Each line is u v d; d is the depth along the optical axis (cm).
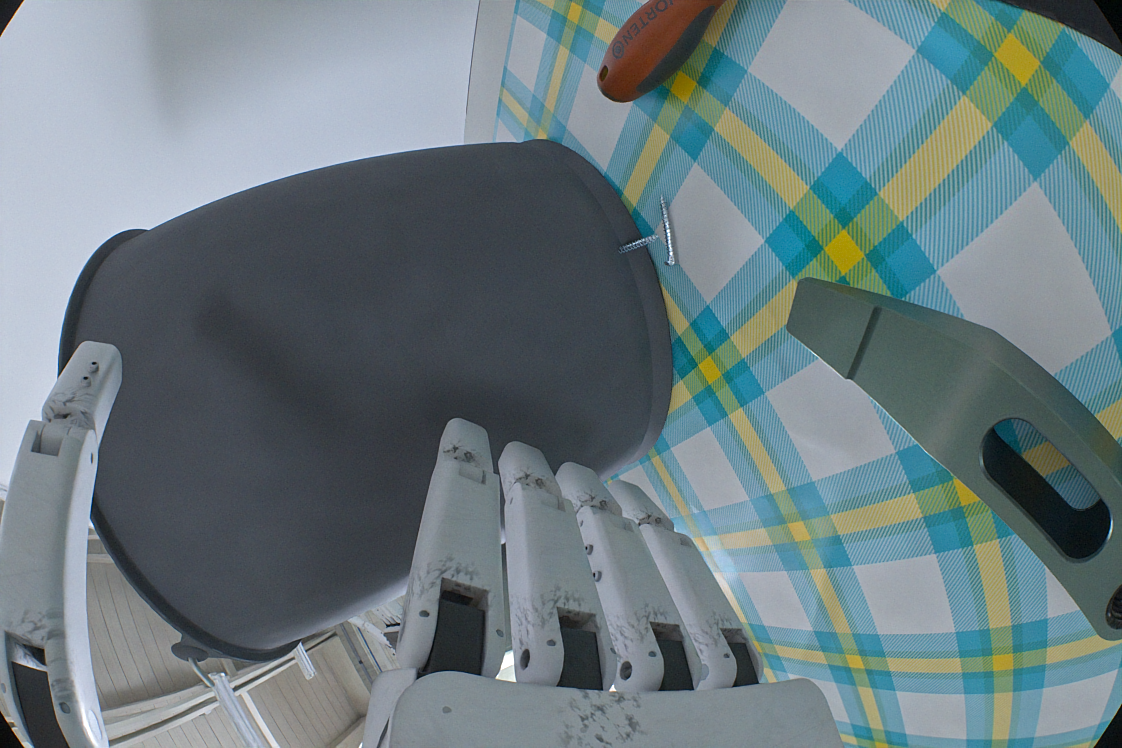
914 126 6.3
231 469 10.4
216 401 10.2
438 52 24.6
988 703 5.0
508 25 20.2
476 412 14.7
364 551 13.7
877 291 9.5
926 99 5.5
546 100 20.5
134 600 158.2
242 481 10.6
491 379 14.8
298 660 226.5
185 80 13.9
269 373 11.1
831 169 9.2
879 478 11.0
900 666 10.2
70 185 11.3
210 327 10.4
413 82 26.2
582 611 6.2
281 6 14.2
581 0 14.1
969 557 7.6
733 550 20.3
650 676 5.5
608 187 18.6
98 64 6.7
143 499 8.5
